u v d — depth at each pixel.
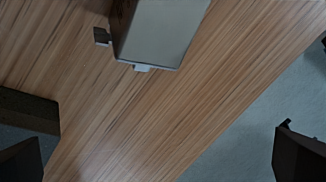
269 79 0.307
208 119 0.318
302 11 0.265
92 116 0.269
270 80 0.308
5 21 0.197
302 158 0.080
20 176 0.083
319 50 1.976
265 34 0.269
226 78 0.288
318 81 2.176
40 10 0.200
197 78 0.278
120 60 0.200
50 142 0.233
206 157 2.357
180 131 0.317
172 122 0.305
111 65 0.242
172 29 0.197
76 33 0.217
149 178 0.353
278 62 0.296
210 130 0.331
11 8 0.194
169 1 0.184
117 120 0.281
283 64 0.299
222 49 0.265
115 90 0.259
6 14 0.195
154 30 0.193
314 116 2.443
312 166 0.077
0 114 0.213
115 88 0.257
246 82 0.300
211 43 0.257
